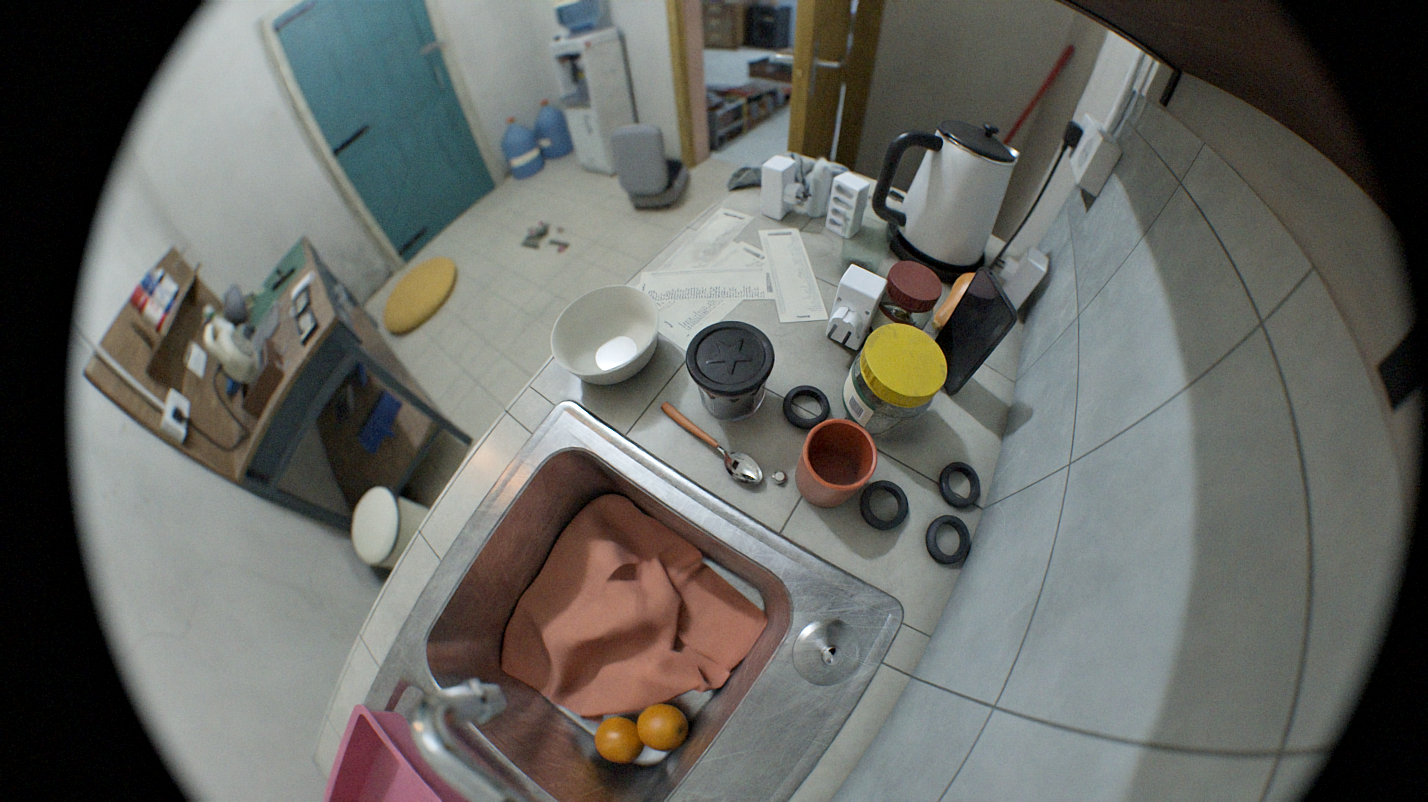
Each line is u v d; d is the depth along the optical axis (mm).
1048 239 531
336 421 1148
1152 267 201
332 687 354
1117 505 176
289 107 590
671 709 412
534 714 379
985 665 223
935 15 885
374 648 297
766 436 445
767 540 388
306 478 838
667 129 2125
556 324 441
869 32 1090
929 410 460
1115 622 128
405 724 243
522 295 1763
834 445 414
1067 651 152
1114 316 257
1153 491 145
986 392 473
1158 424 160
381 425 1114
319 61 565
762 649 395
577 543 495
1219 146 92
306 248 906
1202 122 106
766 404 464
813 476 342
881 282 418
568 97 1768
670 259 579
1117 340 243
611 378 427
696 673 462
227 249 643
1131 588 129
